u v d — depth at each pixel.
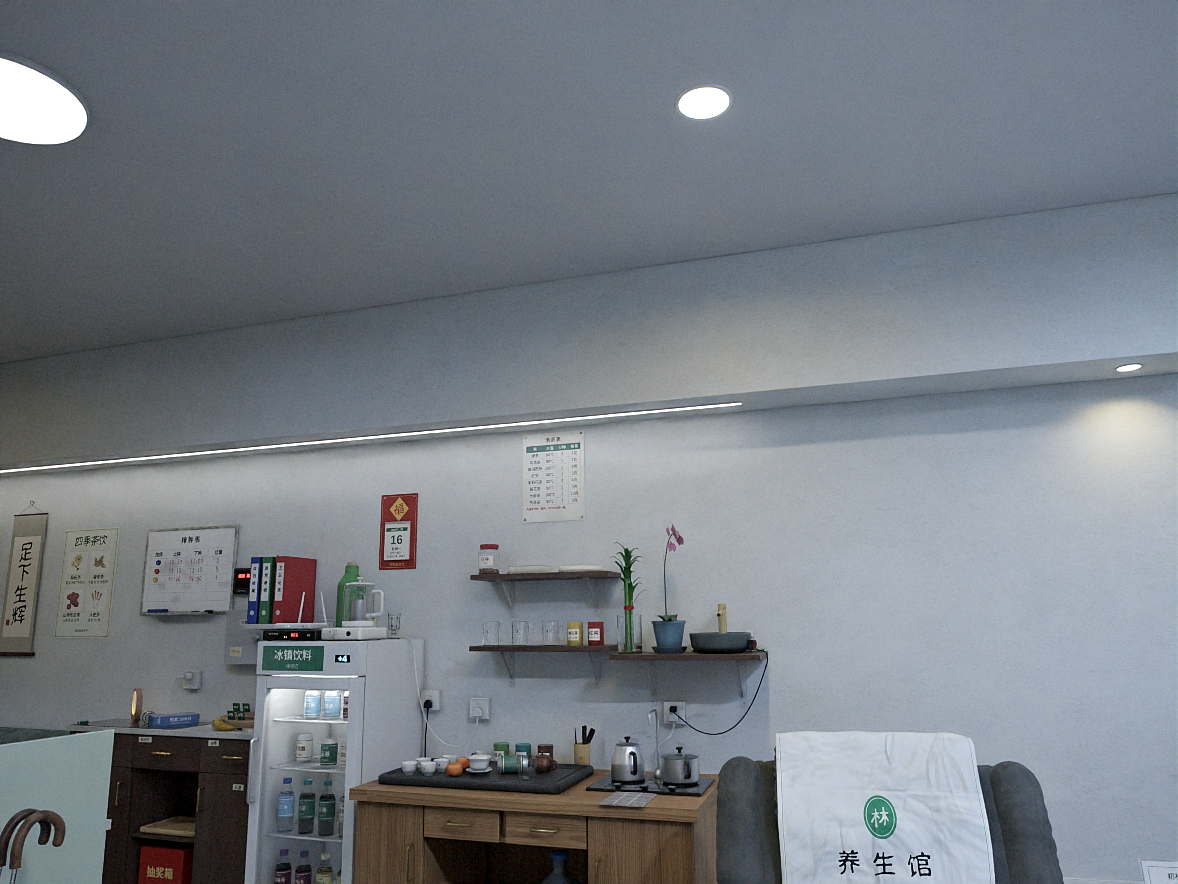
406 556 3.822
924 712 3.035
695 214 2.987
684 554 3.434
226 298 3.694
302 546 4.031
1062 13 1.988
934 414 3.234
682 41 2.084
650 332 3.362
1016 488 3.088
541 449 3.728
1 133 2.311
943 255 3.055
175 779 3.931
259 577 3.789
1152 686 2.826
